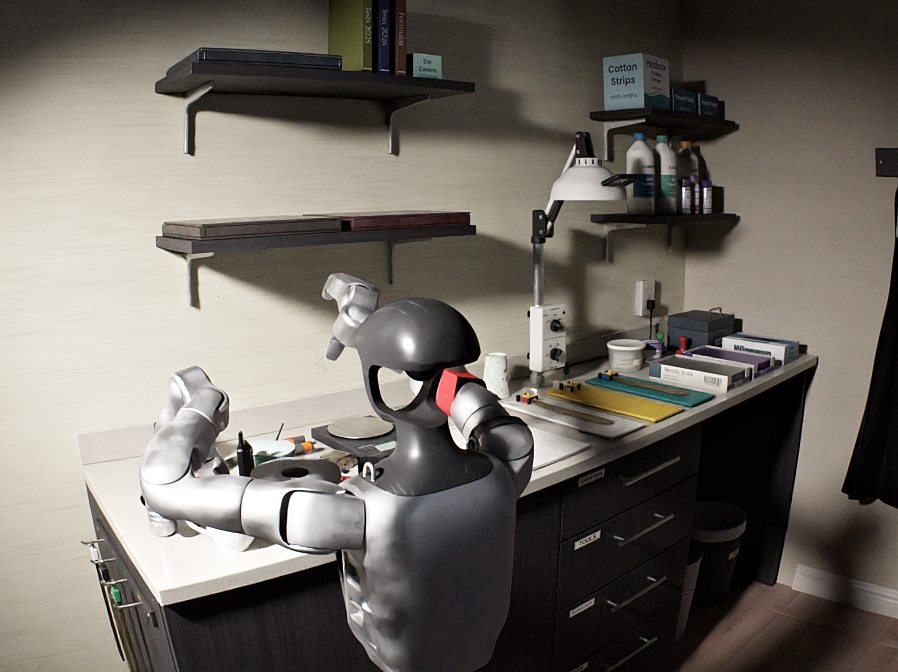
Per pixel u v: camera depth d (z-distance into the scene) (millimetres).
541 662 1440
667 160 2191
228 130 1504
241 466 1169
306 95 1592
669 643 1805
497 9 1960
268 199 1579
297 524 717
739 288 2451
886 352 1917
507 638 1359
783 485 2279
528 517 1361
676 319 2358
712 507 2411
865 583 2025
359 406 1748
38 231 1253
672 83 2513
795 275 2269
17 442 1235
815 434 2221
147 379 1423
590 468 1443
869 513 2041
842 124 2080
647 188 2133
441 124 1867
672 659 1943
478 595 801
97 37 1292
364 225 1462
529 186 2082
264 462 1165
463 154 1920
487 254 1998
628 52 2340
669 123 2305
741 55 2353
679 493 1716
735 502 2438
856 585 2049
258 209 1566
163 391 1447
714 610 2201
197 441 817
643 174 2128
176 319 1460
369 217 1468
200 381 910
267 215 1581
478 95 1938
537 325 1924
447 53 1862
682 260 2614
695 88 2524
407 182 1814
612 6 2277
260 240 1315
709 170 2513
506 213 2032
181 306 1465
